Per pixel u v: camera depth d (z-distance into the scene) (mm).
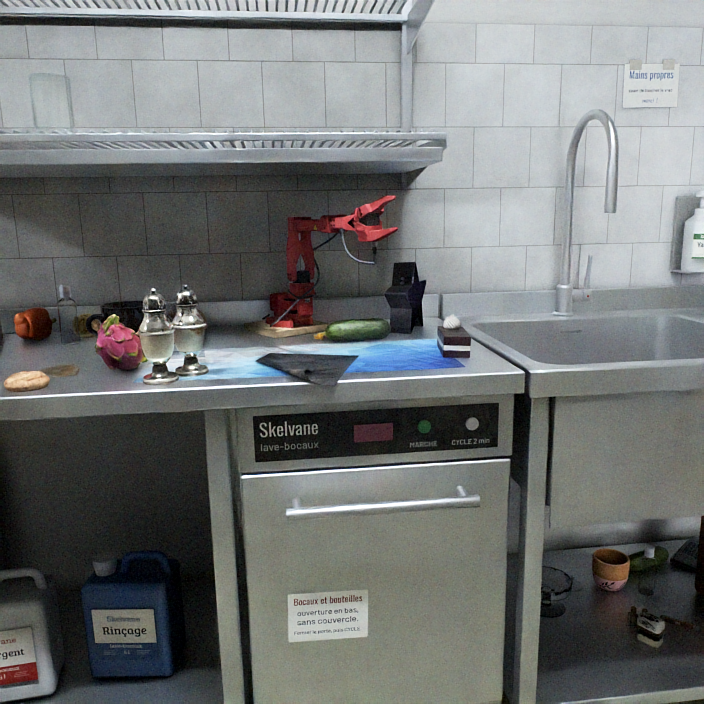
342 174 1620
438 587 1235
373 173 1608
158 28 1499
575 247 1737
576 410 1156
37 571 1337
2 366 1232
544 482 1196
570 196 1638
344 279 1676
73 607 1657
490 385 1119
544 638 1505
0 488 1683
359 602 1219
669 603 1629
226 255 1625
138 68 1511
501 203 1686
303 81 1563
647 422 1179
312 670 1237
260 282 1650
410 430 1160
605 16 1628
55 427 1668
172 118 1543
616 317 1681
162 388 1055
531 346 1665
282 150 1211
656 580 1730
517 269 1729
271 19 1532
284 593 1196
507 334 1652
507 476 1204
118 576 1381
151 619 1354
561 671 1396
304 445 1140
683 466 1208
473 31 1589
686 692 1340
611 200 1437
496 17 1595
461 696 1293
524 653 1269
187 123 1550
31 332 1443
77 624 1587
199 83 1535
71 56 1488
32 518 1710
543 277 1743
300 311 1470
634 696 1325
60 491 1705
